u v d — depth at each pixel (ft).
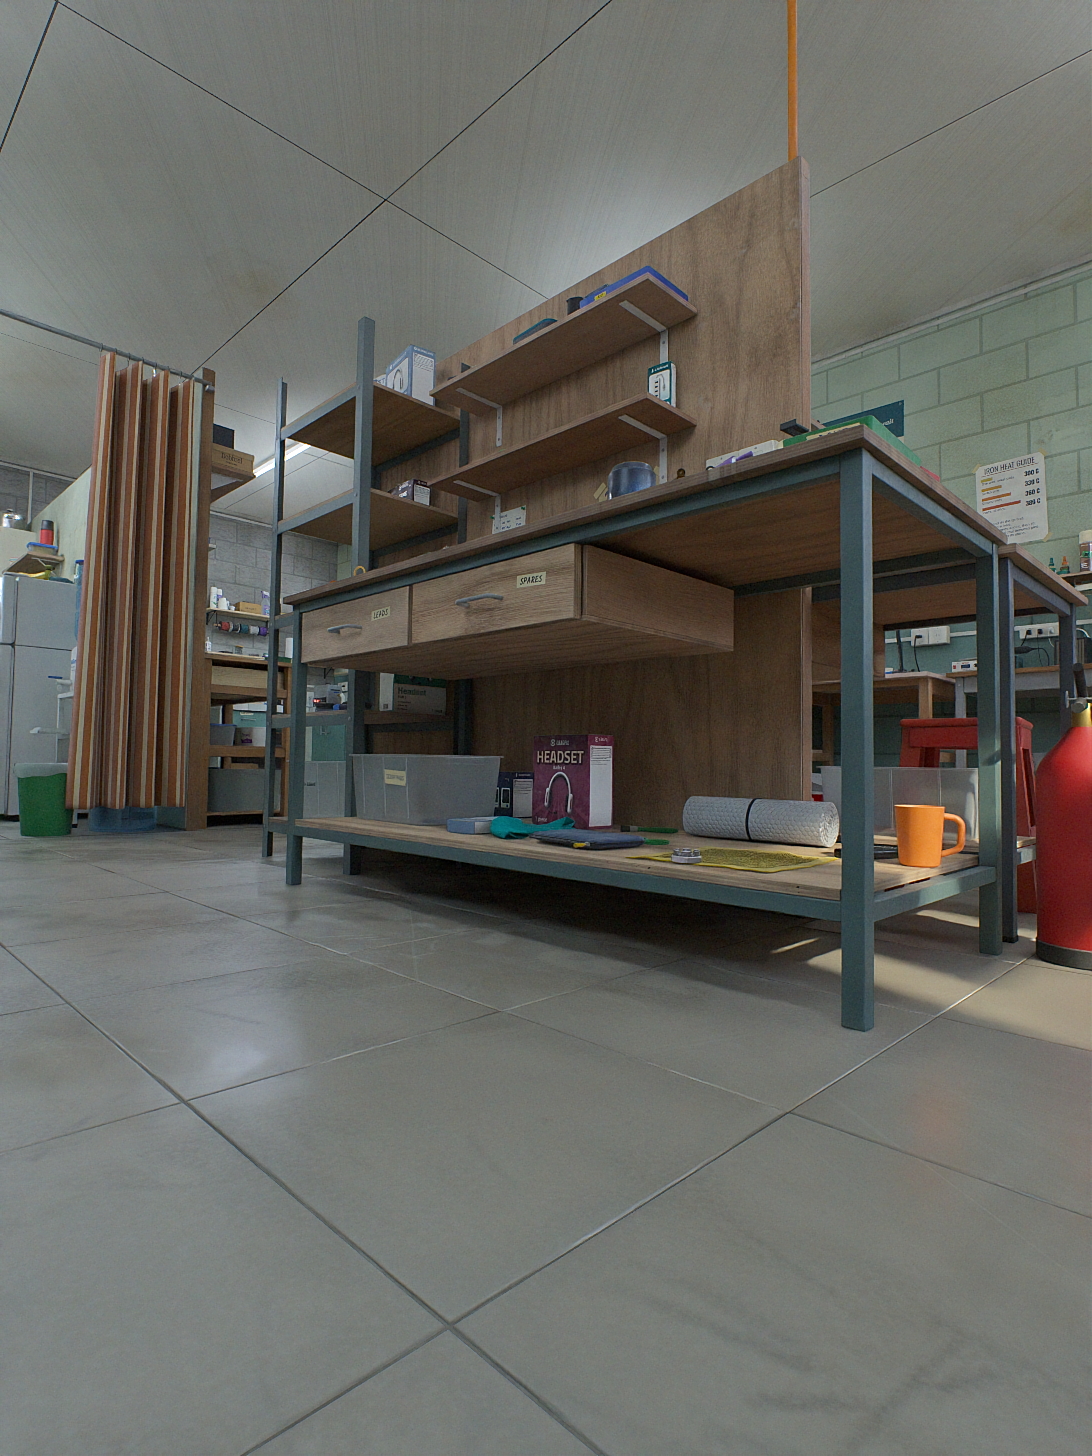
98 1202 1.835
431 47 8.398
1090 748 4.218
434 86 8.892
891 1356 1.389
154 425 10.879
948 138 9.498
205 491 11.499
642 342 6.659
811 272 12.169
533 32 8.207
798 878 3.516
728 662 5.925
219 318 13.694
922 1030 3.142
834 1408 1.273
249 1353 1.375
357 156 9.952
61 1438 1.191
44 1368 1.328
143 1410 1.247
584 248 11.694
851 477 3.245
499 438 7.915
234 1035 2.972
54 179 10.394
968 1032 3.124
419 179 10.339
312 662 6.569
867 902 3.152
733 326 6.018
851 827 3.183
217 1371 1.332
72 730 10.191
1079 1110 2.412
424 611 5.377
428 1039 2.964
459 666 6.643
